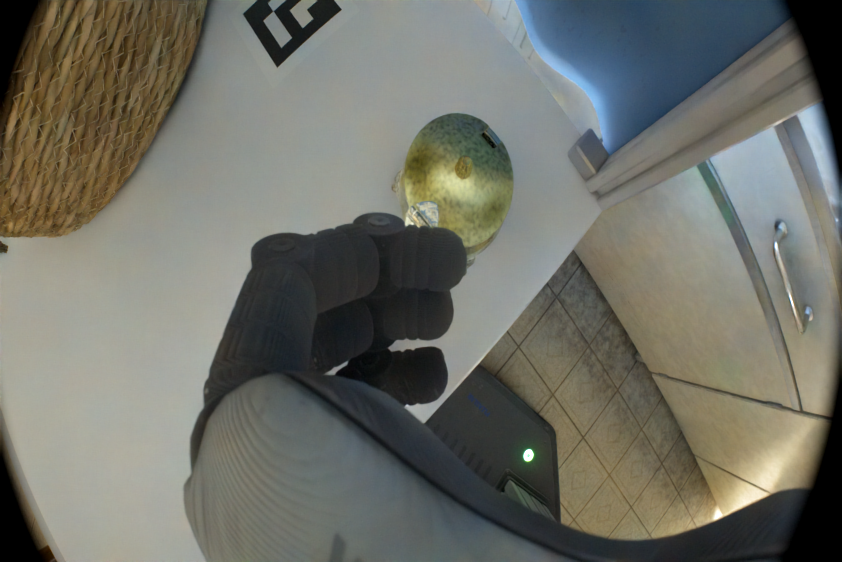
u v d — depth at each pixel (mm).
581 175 248
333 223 247
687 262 540
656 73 172
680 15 136
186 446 241
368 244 99
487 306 246
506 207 191
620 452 1020
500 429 774
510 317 246
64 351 242
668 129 147
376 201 248
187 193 248
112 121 185
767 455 519
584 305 1037
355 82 251
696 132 136
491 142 198
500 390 778
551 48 236
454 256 102
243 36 252
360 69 252
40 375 240
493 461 772
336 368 244
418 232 105
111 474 238
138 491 238
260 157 249
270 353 60
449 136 185
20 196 136
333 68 252
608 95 229
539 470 771
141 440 240
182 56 227
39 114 119
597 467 1019
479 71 252
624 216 649
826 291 252
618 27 181
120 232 246
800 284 300
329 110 250
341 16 253
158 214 247
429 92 251
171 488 239
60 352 242
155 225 247
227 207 247
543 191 249
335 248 94
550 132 251
